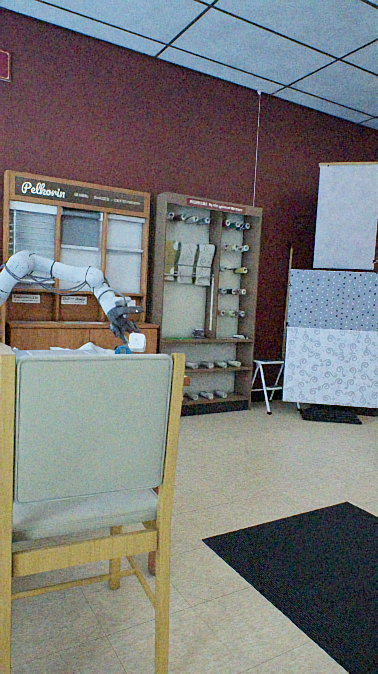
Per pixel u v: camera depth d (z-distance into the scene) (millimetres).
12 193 3313
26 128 3435
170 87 3966
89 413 1076
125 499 1295
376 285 4055
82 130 3638
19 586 1661
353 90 4288
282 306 4834
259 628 1508
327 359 4144
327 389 4166
